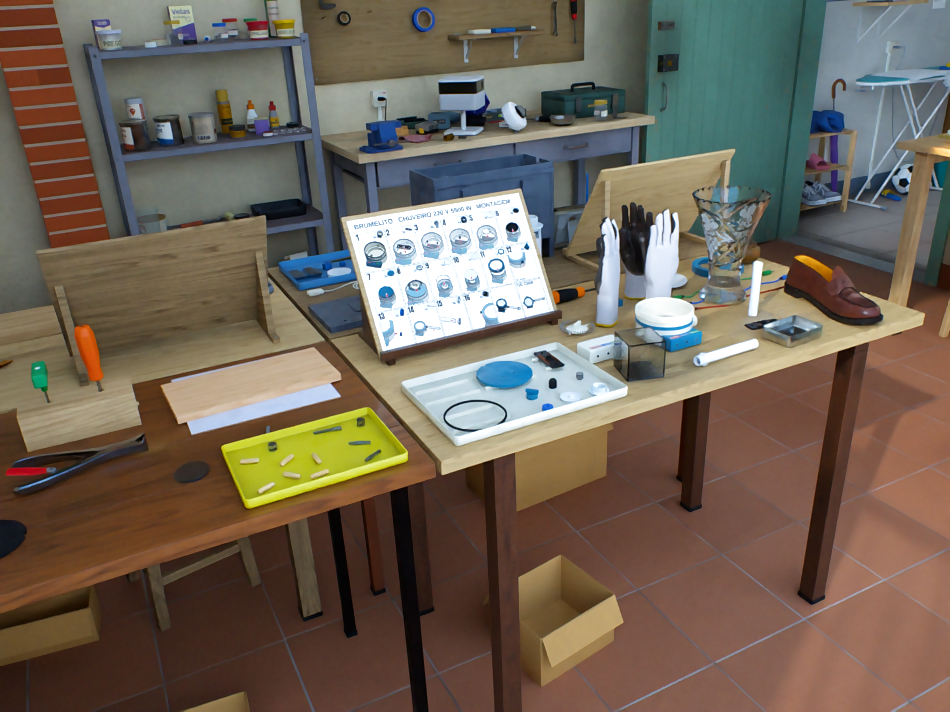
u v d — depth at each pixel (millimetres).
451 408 1458
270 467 1317
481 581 2236
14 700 1922
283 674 1960
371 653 2009
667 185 2174
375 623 2104
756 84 4468
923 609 2063
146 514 1216
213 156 3787
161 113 3620
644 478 2665
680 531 2399
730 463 2724
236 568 2334
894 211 5482
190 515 1209
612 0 4450
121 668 2001
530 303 1817
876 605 2083
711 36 4214
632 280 1931
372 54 3940
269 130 3631
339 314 1903
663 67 4096
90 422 1435
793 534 2363
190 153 3419
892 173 5581
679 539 2365
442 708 1845
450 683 1911
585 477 2637
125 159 3313
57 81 3293
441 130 3961
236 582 2278
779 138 4692
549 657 1827
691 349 1672
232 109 3751
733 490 2579
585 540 2382
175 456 1369
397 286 1707
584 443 2579
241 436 1422
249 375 1610
